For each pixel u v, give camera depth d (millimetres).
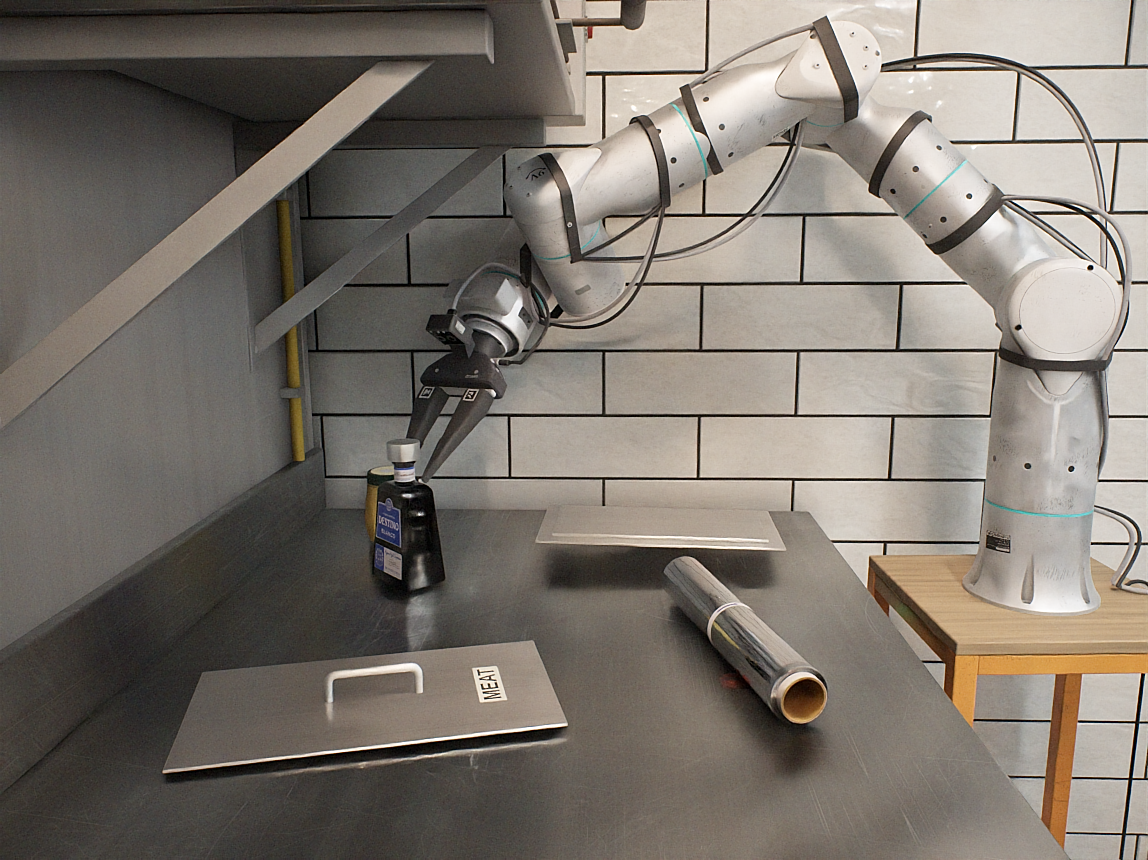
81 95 826
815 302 1398
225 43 635
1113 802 1534
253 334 1212
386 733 766
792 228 1379
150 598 916
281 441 1326
